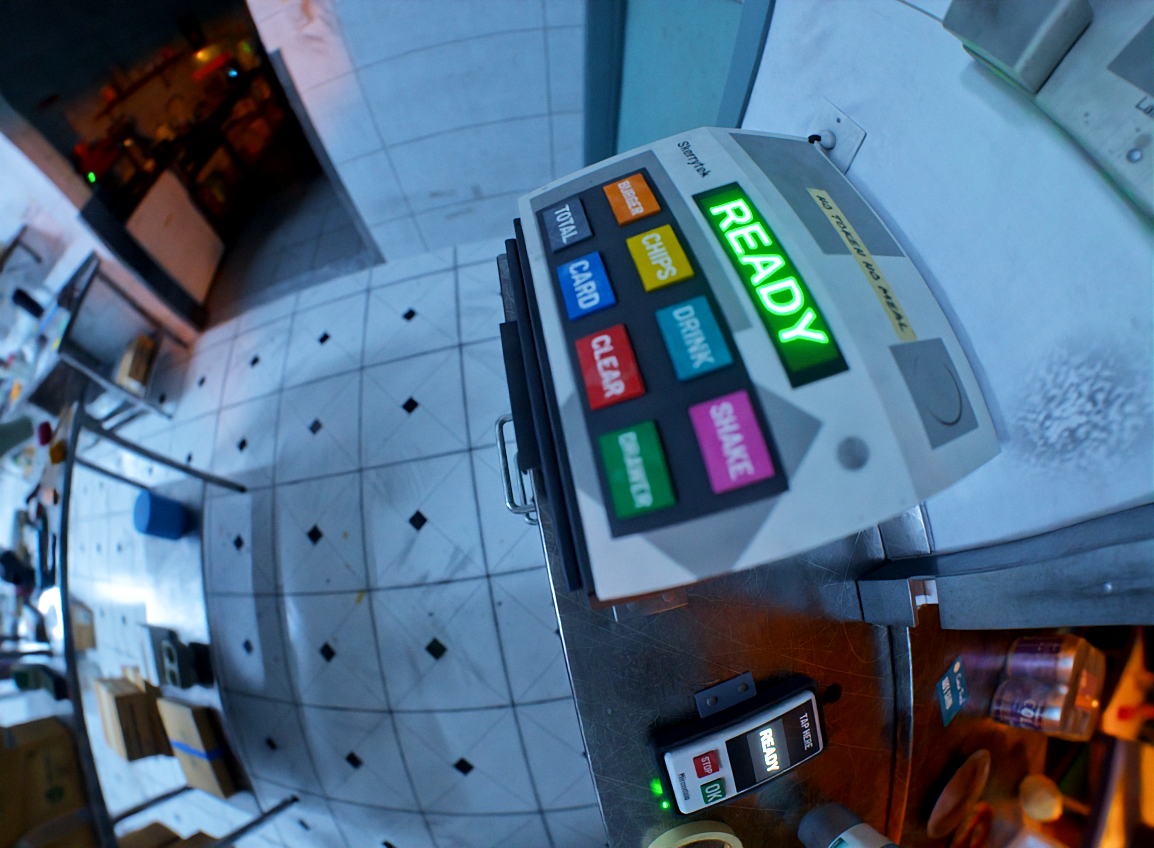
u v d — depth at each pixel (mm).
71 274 680
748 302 214
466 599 1150
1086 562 61
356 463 1321
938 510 253
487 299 1572
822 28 193
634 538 204
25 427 329
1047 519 122
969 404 168
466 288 1599
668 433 211
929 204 197
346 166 1138
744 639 302
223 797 505
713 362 209
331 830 745
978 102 93
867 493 162
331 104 878
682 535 194
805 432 184
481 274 1626
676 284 234
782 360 197
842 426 176
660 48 685
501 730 988
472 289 1595
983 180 129
